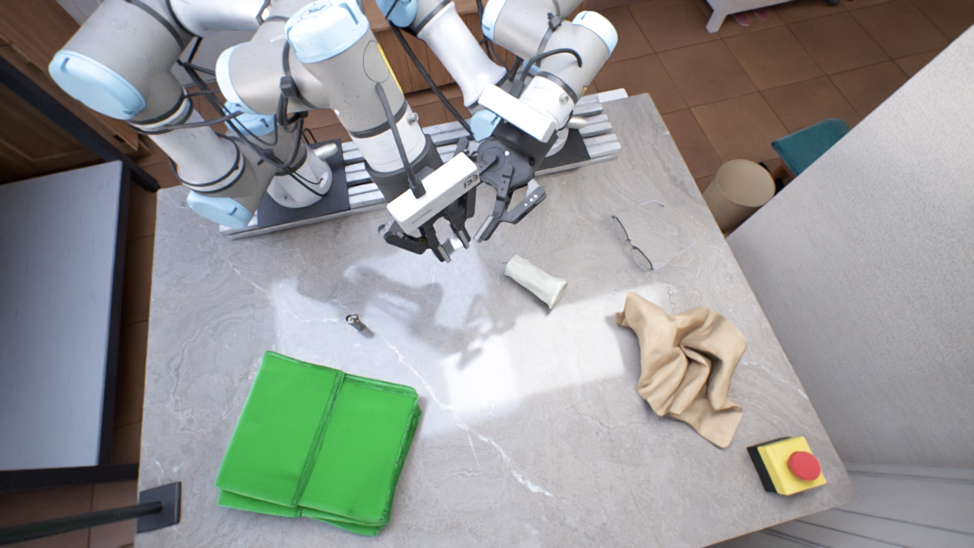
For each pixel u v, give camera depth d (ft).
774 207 4.376
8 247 5.221
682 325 2.381
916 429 3.538
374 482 2.077
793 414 2.390
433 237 1.676
